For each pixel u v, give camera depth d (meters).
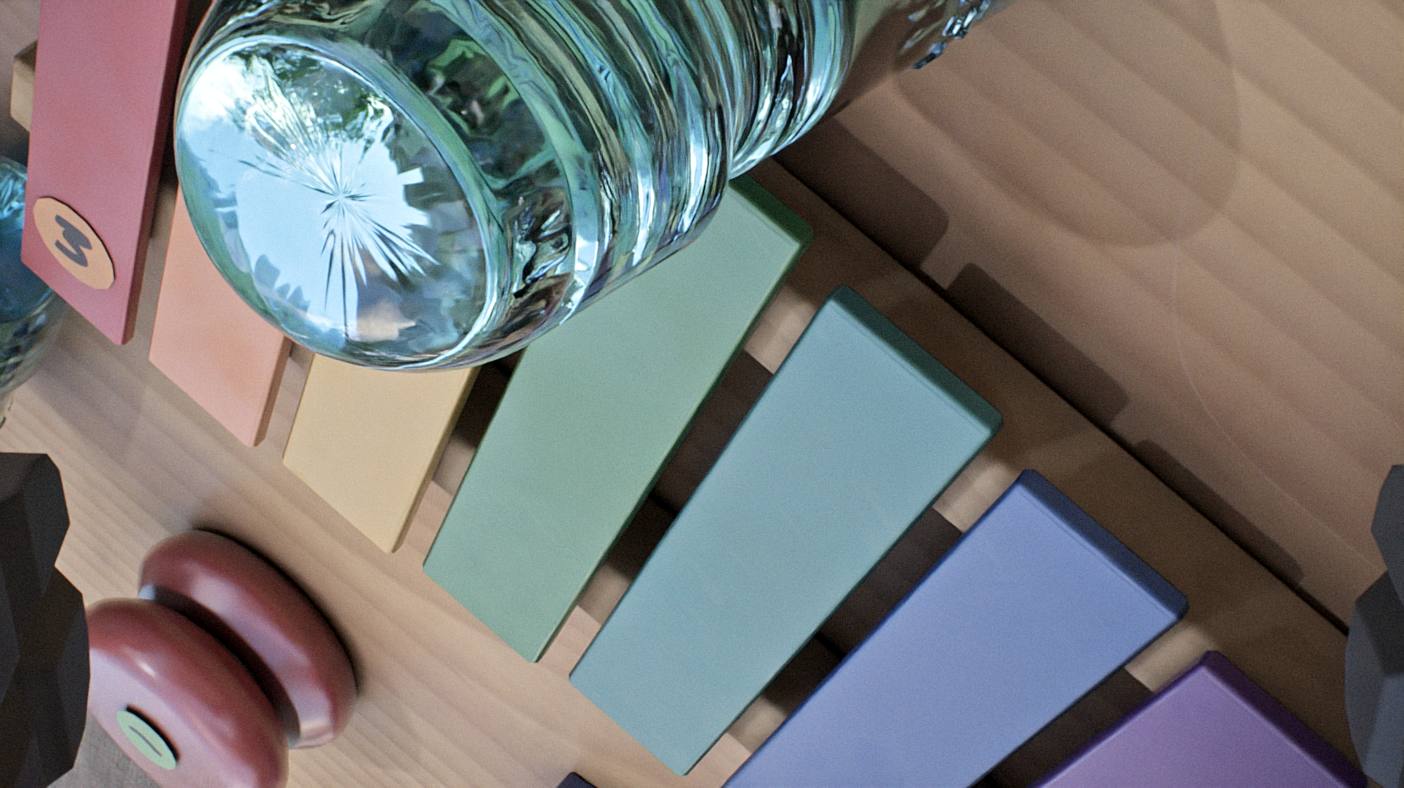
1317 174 0.217
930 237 0.258
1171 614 0.241
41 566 0.107
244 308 0.326
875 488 0.259
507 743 0.421
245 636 0.424
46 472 0.108
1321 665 0.252
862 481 0.260
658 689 0.324
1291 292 0.229
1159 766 0.260
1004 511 0.247
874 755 0.298
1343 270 0.223
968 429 0.241
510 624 0.339
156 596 0.438
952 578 0.261
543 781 0.422
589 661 0.331
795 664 0.323
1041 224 0.245
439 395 0.307
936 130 0.246
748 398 0.300
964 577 0.260
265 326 0.325
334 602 0.428
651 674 0.322
